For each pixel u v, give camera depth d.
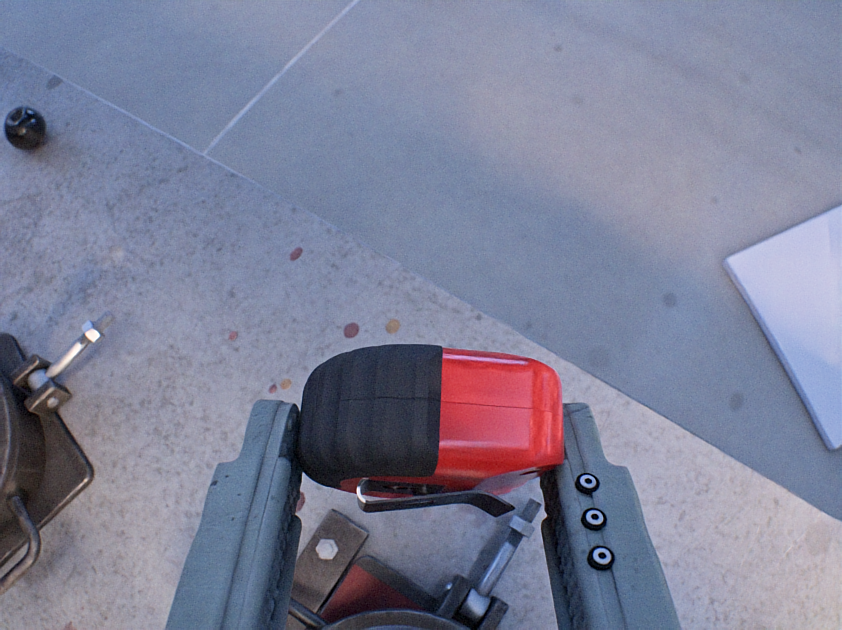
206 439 0.334
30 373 0.320
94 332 0.327
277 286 0.370
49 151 0.414
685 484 0.324
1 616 0.289
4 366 0.341
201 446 0.332
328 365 0.141
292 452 0.148
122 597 0.299
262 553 0.112
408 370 0.131
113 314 0.363
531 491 0.324
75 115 0.427
